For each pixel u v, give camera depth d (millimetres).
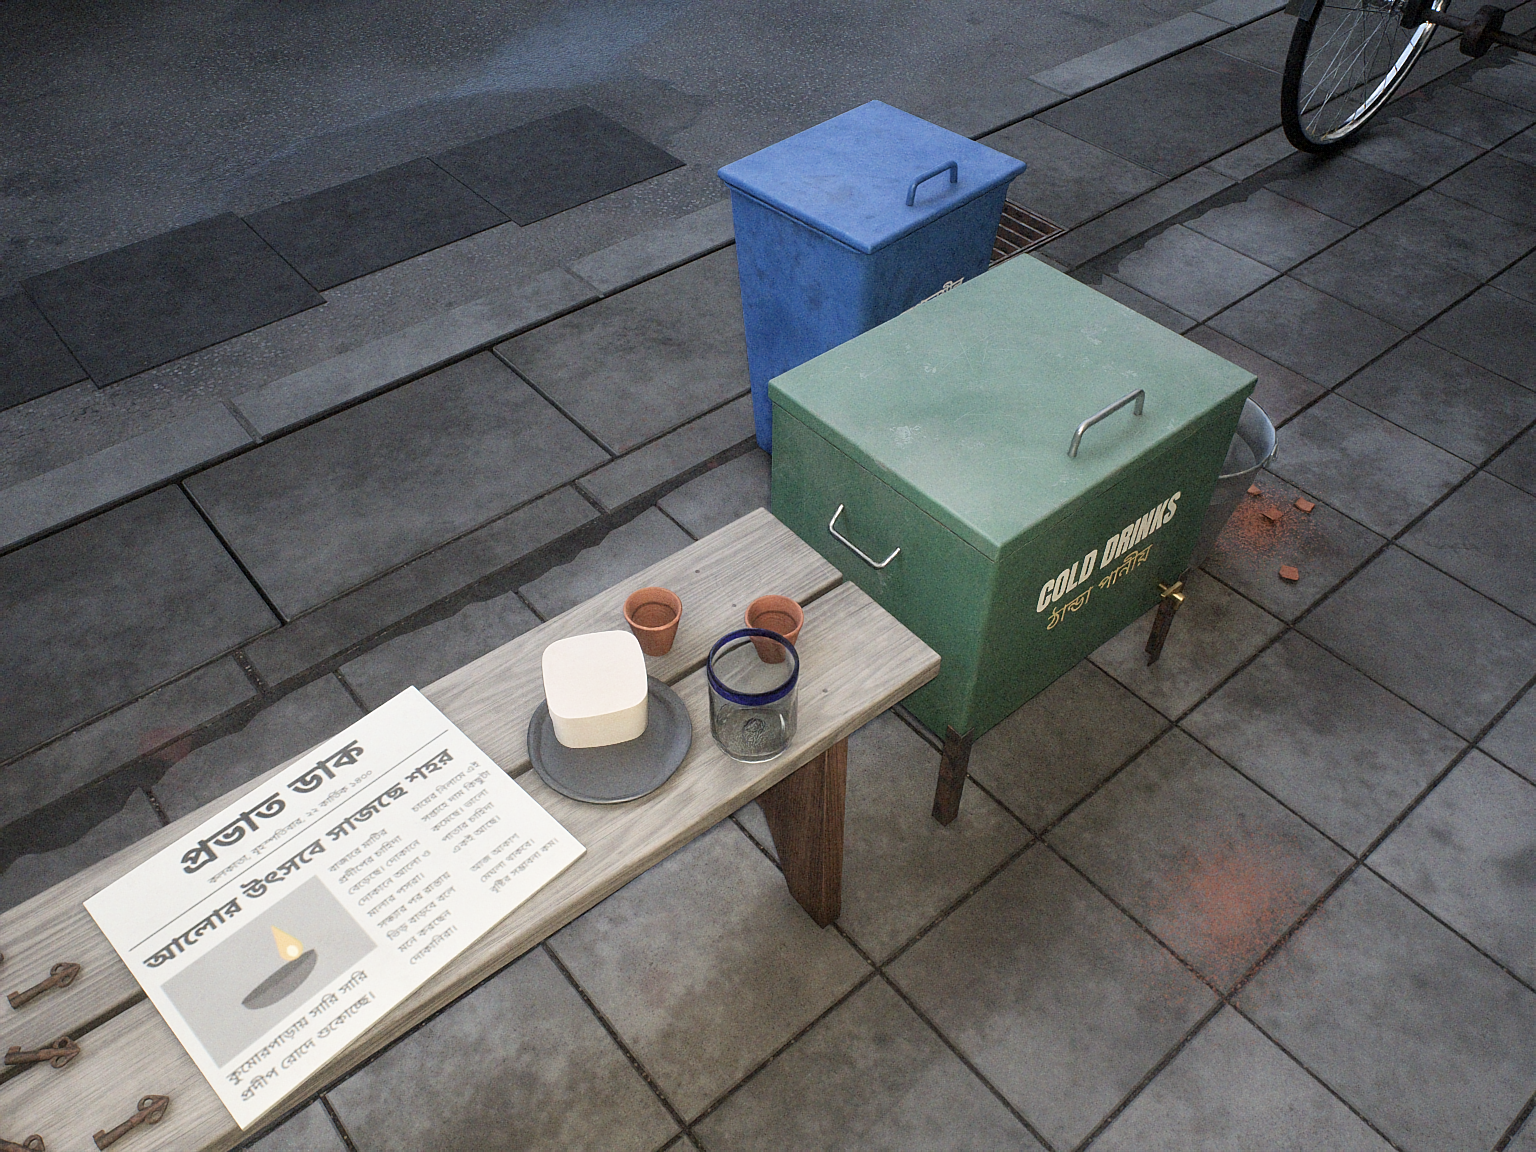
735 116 3171
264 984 1025
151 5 3707
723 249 2702
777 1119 1371
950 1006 1465
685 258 2666
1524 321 2503
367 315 2514
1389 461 2188
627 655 1203
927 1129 1364
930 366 1491
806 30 3573
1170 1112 1378
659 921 1545
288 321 2499
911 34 3553
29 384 2339
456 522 2073
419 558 2016
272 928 1062
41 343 2437
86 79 3329
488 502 2109
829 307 1830
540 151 3026
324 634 1891
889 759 1723
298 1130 1362
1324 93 3272
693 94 3264
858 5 3710
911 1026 1447
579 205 2839
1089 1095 1390
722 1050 1428
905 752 1732
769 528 1431
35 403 2303
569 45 3495
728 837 1632
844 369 1486
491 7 3697
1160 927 1539
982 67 3389
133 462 2174
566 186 2899
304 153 3023
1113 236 2743
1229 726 1765
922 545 1380
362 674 1834
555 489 2143
